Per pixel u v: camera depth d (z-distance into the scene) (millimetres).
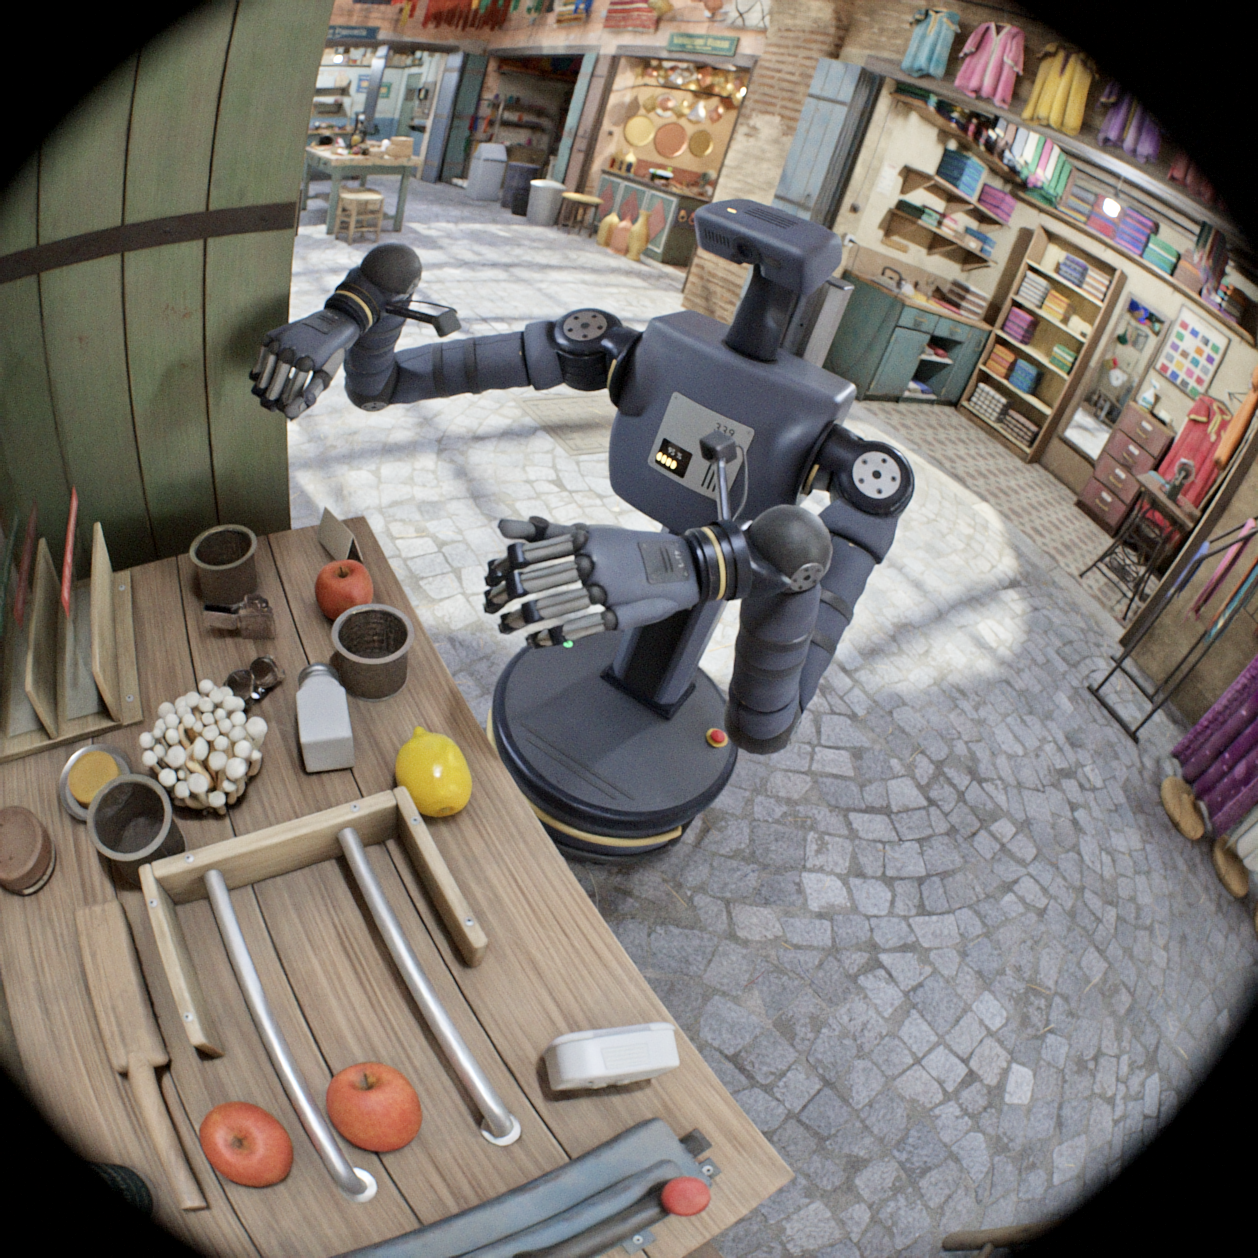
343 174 4541
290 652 630
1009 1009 1278
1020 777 1917
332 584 640
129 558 733
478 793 574
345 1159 293
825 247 637
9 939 324
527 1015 438
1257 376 1819
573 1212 261
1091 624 2891
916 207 3631
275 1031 342
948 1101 1084
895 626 2353
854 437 790
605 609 484
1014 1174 919
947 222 3743
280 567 712
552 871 536
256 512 817
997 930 1461
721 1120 399
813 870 1516
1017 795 1852
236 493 779
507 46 6831
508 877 522
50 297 450
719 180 4501
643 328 4209
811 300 841
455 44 6934
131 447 640
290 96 460
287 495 829
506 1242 242
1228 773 1762
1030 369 4310
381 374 848
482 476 2407
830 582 771
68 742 470
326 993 408
